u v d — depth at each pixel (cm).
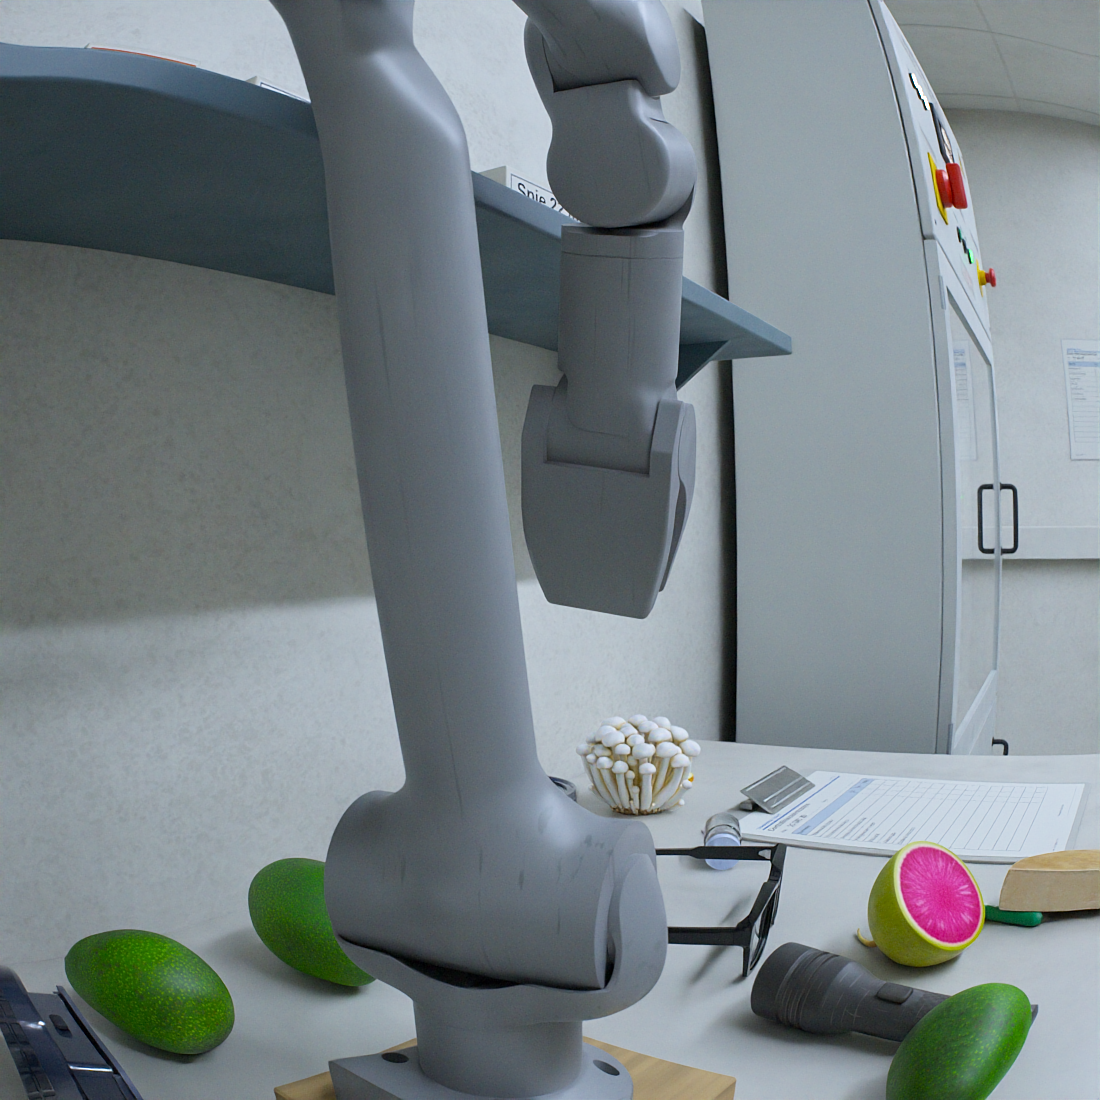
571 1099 30.7
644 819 80.1
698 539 122.7
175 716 54.6
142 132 32.9
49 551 46.8
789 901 59.2
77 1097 22.9
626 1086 32.8
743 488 125.1
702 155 127.6
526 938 29.1
